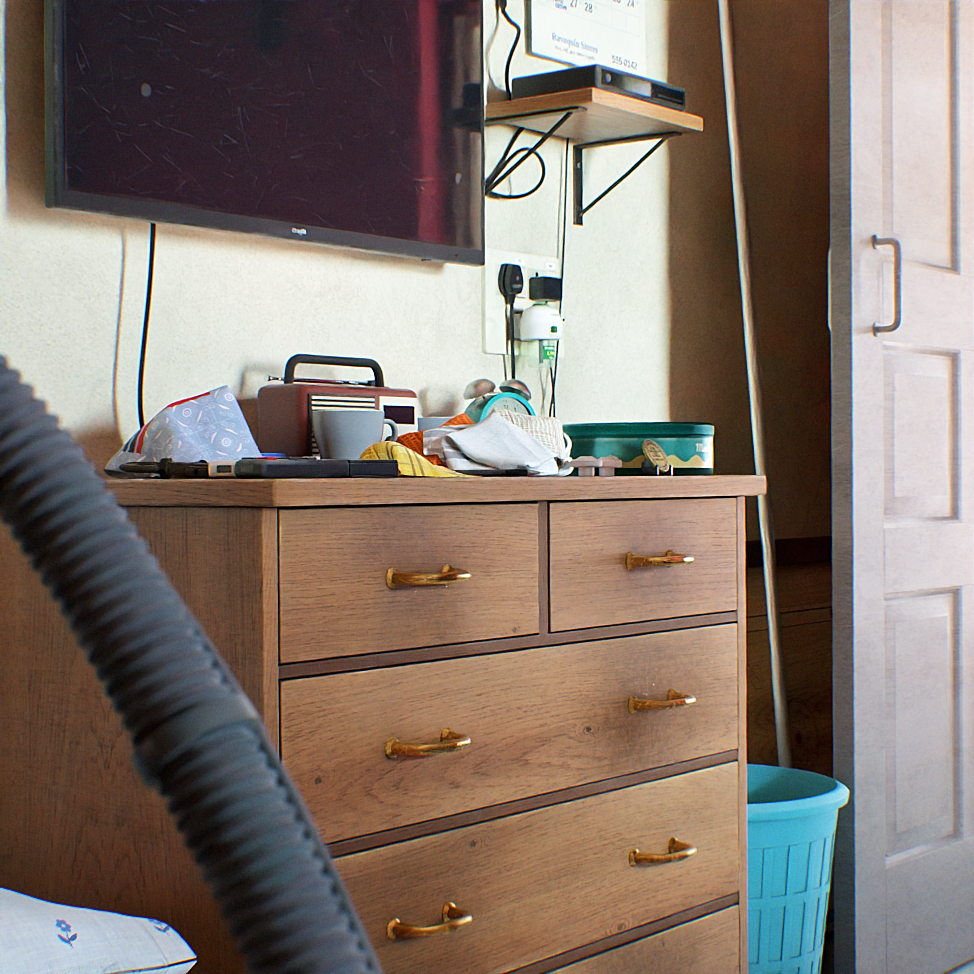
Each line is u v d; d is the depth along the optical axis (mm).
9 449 548
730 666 2352
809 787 2786
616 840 2151
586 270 2871
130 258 2152
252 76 2195
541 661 2037
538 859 2033
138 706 531
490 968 1966
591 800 2112
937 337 2970
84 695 1851
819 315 3461
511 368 2696
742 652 2375
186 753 526
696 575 2289
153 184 2074
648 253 3007
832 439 2761
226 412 2011
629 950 2172
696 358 3122
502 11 2684
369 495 1778
